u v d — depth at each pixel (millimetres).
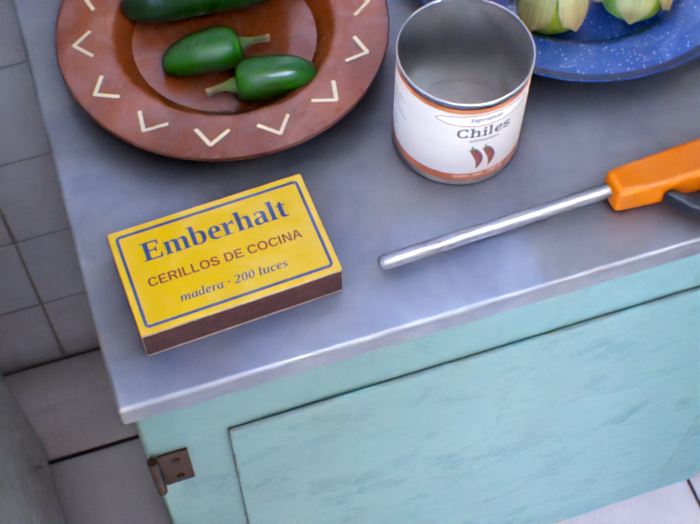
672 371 868
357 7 755
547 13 735
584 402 863
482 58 723
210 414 690
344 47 739
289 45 757
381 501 903
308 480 818
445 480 909
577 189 712
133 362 657
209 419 695
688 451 1065
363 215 703
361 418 757
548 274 684
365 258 689
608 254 691
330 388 712
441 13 692
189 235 668
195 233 669
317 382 700
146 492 1197
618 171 693
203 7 741
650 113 739
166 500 777
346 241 695
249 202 679
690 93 747
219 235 668
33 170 997
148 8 746
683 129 734
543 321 729
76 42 740
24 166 989
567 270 686
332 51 738
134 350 661
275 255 662
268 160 722
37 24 772
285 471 791
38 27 771
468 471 909
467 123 663
